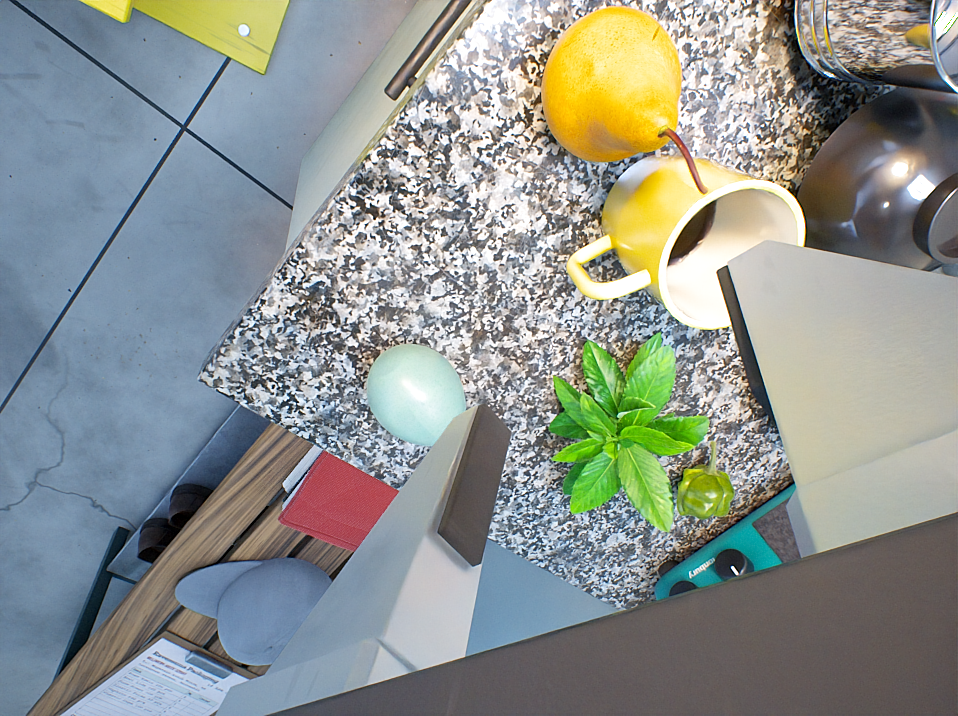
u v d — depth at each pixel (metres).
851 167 0.340
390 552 0.091
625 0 0.327
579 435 0.439
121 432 1.353
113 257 1.162
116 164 1.084
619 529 0.538
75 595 1.565
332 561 1.046
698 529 0.557
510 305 0.407
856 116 0.344
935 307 0.055
